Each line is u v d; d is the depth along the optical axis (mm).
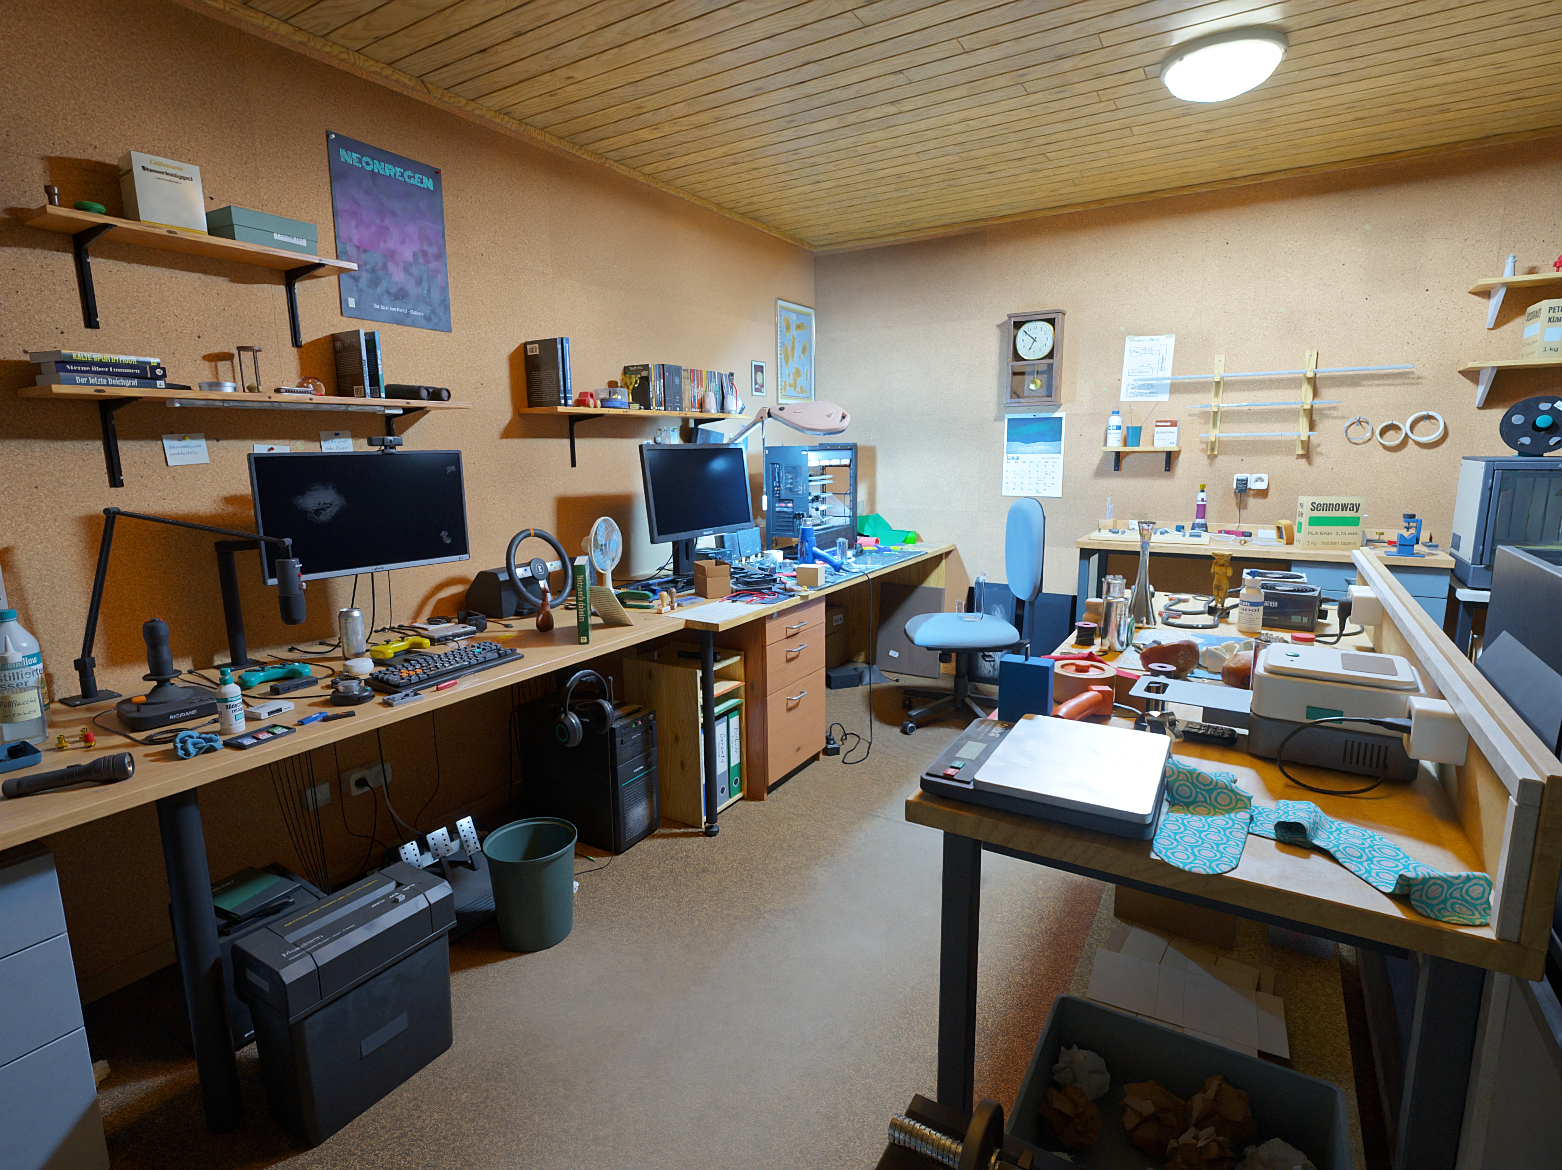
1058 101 2602
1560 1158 713
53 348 1737
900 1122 844
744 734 2864
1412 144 3028
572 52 2236
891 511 4495
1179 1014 1455
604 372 3170
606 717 2253
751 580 2900
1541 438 2753
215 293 1993
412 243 2429
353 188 2263
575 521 3099
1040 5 2026
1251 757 1104
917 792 1007
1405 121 2805
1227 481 3599
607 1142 1479
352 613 2074
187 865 1412
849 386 4515
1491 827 795
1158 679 1275
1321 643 1707
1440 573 2811
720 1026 1770
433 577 2583
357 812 2423
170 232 1770
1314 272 3317
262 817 2187
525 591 2512
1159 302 3634
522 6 2001
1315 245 3302
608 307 3160
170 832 1394
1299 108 2683
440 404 2334
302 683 1843
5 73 1639
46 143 1701
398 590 2481
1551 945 865
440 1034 1687
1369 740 1019
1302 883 791
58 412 1753
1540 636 1345
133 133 1827
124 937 1935
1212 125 2819
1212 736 1153
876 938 2076
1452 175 3048
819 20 2090
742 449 3369
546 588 2384
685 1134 1494
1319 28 2159
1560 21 2138
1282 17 2099
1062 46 2239
